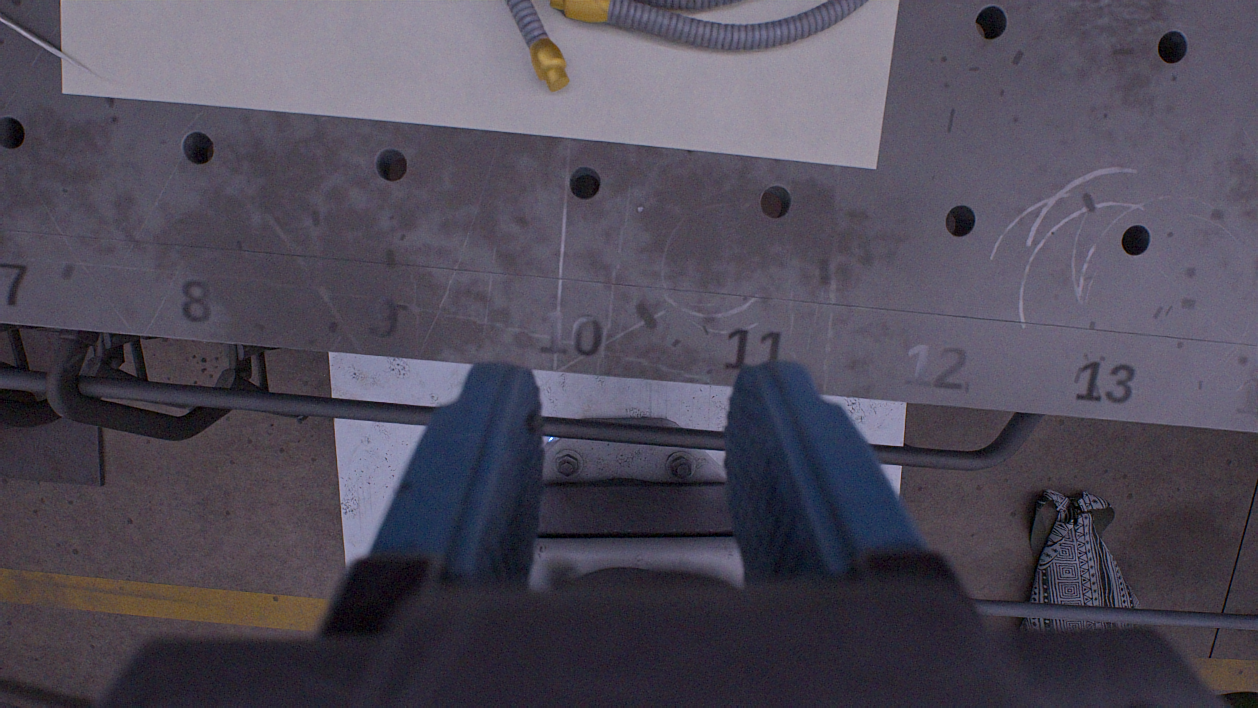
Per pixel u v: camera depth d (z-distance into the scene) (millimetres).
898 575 55
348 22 245
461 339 266
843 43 250
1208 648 1256
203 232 257
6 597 1189
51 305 261
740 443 100
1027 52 252
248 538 1178
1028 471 1185
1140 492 1197
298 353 1124
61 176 252
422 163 255
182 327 263
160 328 263
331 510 1172
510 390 84
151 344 1116
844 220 261
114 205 255
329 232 258
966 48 251
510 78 249
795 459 72
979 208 261
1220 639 1253
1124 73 254
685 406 474
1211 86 255
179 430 413
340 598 53
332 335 265
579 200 258
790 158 256
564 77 238
